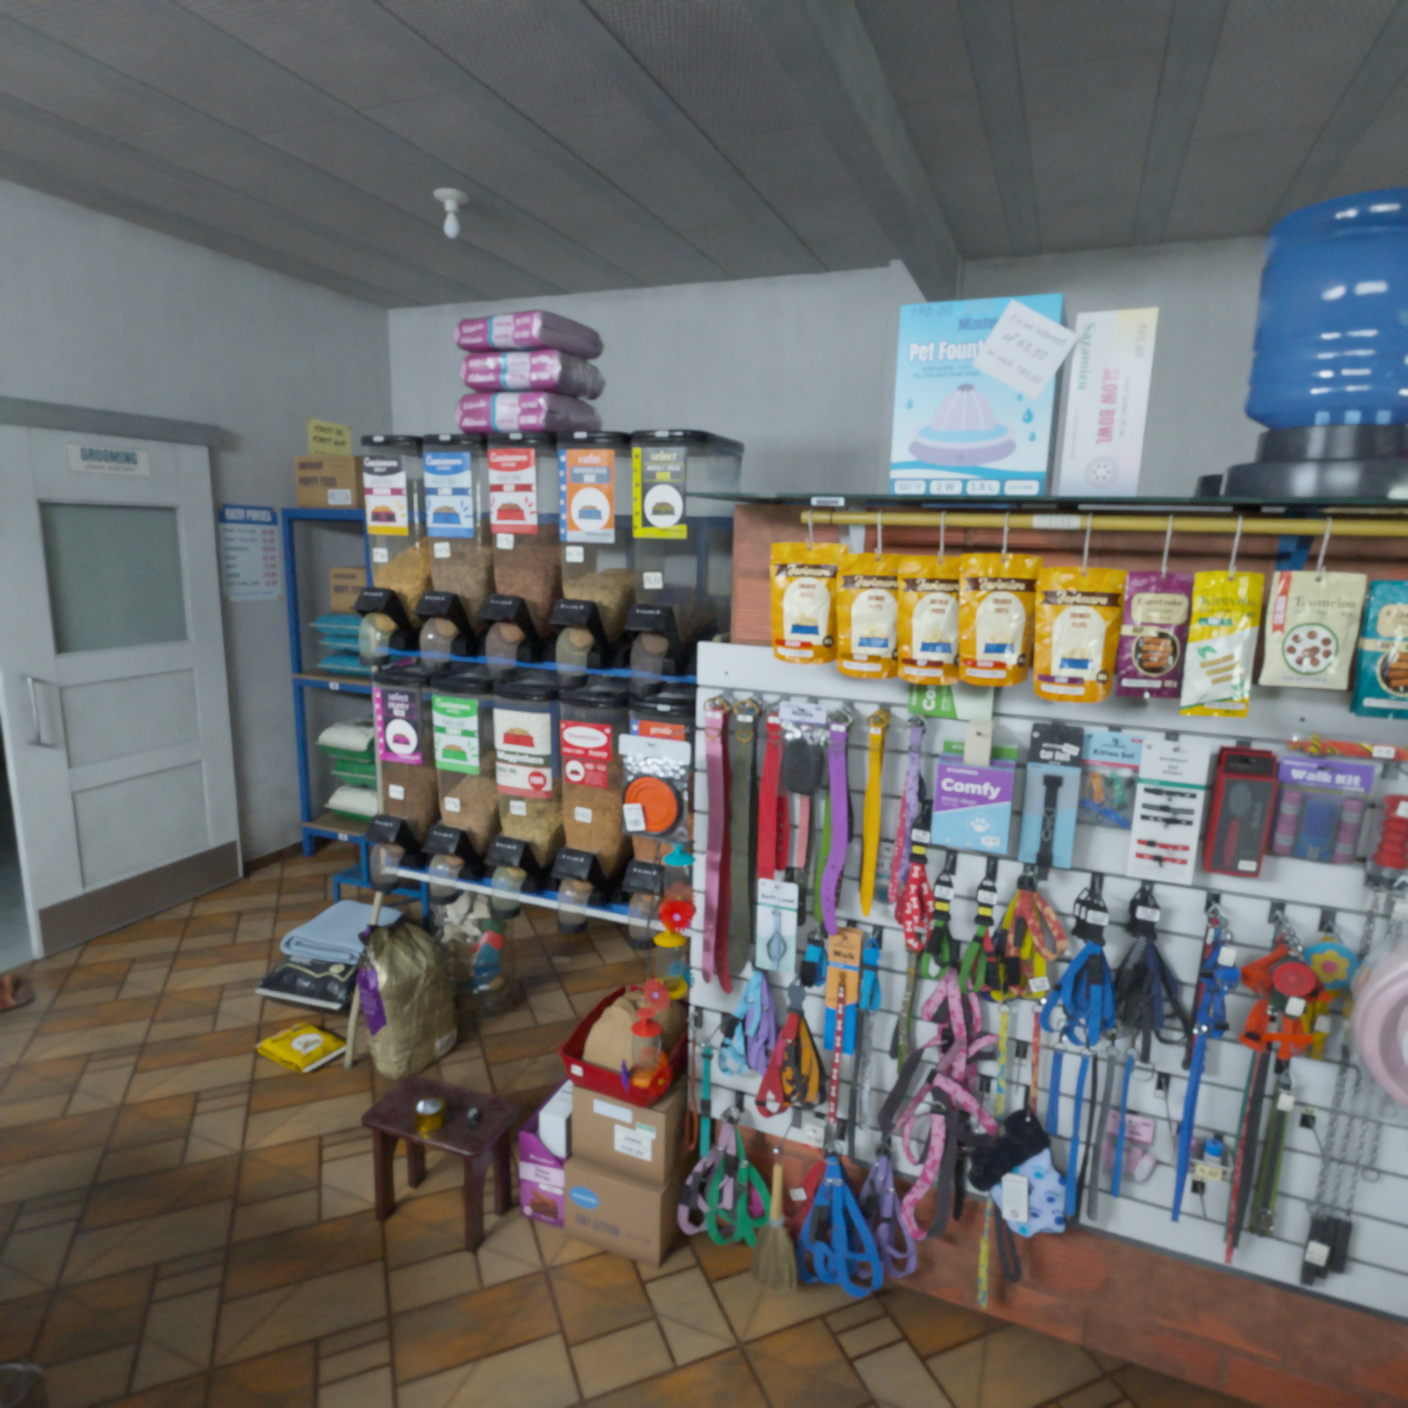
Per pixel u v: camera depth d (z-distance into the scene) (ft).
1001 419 5.076
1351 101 7.871
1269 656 4.736
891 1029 6.517
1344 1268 5.515
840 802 6.097
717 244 12.281
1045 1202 6.029
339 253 13.158
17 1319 6.520
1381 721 5.049
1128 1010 5.665
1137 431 4.839
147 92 8.305
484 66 7.690
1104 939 5.480
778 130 8.759
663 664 7.824
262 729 14.835
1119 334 4.800
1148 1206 6.023
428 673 9.154
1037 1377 6.281
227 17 7.045
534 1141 7.436
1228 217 10.757
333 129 9.004
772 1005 6.658
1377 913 5.258
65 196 11.105
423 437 8.358
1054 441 5.465
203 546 13.334
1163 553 5.442
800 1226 6.784
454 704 8.756
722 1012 7.059
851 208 10.795
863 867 6.214
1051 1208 6.043
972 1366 6.352
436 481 8.392
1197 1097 5.523
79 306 11.533
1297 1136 5.593
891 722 6.125
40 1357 6.231
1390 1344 5.723
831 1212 6.662
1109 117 8.308
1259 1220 5.615
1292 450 4.643
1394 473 4.348
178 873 13.474
